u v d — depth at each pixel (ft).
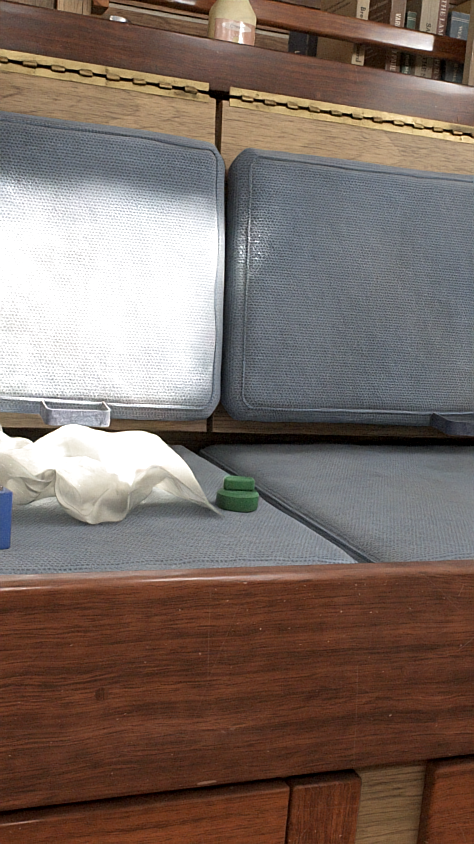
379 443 4.469
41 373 3.435
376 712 2.337
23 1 4.093
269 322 3.752
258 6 4.413
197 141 3.705
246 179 3.769
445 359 4.054
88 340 3.482
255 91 3.980
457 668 2.403
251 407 3.755
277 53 4.013
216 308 3.700
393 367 3.958
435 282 4.027
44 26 3.666
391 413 4.006
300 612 2.212
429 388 4.034
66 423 3.365
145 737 2.123
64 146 3.453
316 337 3.824
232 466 3.847
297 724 2.261
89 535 2.518
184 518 2.747
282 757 2.261
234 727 2.201
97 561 2.338
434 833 2.514
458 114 4.367
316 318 3.823
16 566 2.250
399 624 2.317
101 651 2.051
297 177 3.815
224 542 2.544
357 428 4.171
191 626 2.118
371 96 4.198
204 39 3.894
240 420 3.839
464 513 3.157
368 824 2.500
